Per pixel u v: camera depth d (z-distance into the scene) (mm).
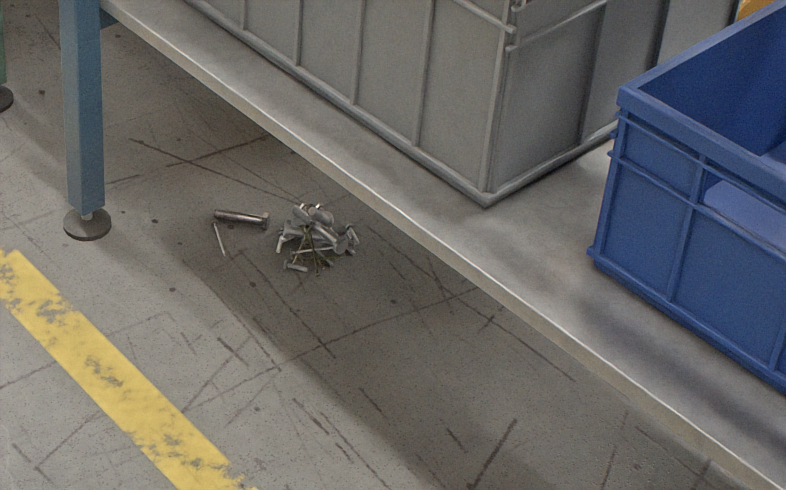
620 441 1680
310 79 1622
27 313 1886
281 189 2061
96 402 1761
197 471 1672
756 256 1232
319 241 1939
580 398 1733
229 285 1912
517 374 1768
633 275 1351
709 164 1237
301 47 1626
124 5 1793
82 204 1968
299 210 1956
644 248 1332
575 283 1376
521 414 1718
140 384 1781
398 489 1640
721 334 1288
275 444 1699
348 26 1546
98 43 1852
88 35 1836
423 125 1499
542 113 1447
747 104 1421
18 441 1719
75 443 1713
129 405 1755
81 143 1914
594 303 1354
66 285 1925
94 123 1911
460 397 1743
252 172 2093
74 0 1798
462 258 1412
